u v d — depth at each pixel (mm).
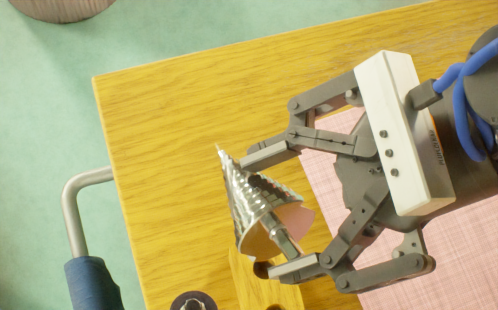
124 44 1840
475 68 477
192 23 1861
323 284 776
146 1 1872
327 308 770
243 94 826
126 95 821
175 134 812
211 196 796
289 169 806
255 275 731
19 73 1811
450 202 506
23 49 1828
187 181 799
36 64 1819
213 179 801
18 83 1804
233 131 815
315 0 1890
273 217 618
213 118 818
